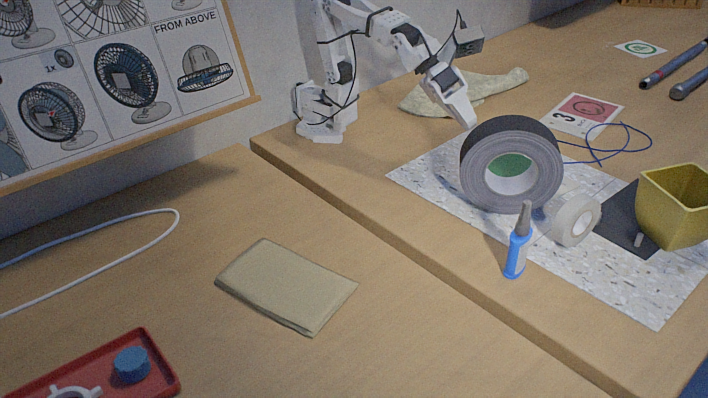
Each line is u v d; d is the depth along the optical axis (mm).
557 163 742
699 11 1517
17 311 673
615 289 680
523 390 572
